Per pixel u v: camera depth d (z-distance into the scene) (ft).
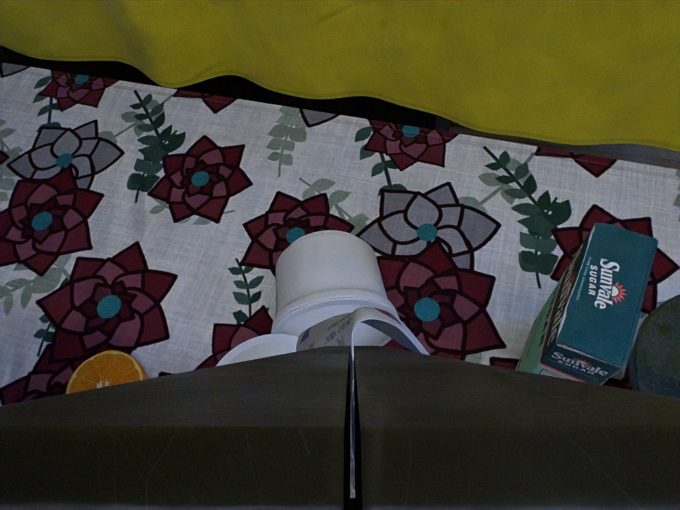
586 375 1.091
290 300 1.432
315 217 1.889
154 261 1.873
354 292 1.385
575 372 1.105
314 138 2.047
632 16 1.449
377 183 1.927
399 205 1.877
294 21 1.821
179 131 2.129
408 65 1.887
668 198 1.787
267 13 1.828
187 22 1.997
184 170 2.039
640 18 1.450
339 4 1.754
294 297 1.427
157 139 2.122
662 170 1.837
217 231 1.903
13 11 2.177
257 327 1.725
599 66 1.609
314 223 1.878
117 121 2.187
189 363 1.693
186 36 2.045
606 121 1.805
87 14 2.139
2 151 2.177
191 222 1.930
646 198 1.795
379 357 0.269
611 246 1.106
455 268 1.750
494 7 1.543
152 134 2.137
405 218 1.852
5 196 2.070
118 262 1.886
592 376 1.081
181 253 1.877
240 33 1.985
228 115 2.142
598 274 1.080
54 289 1.862
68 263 1.904
